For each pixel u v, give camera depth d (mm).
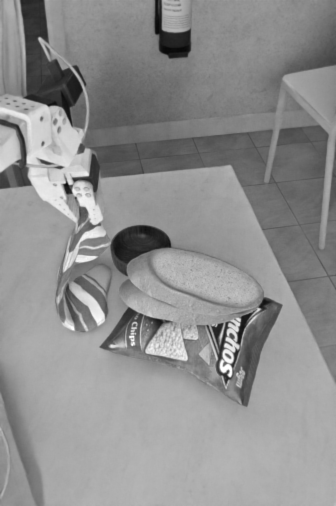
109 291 696
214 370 554
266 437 549
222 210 824
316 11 2674
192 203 836
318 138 2911
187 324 578
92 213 632
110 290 697
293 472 522
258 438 548
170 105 2791
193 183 875
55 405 573
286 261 2194
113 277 715
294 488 511
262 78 2811
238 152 2797
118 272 722
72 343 634
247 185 2581
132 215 812
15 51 1495
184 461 529
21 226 790
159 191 858
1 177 1593
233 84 2797
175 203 835
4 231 781
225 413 568
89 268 727
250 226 797
